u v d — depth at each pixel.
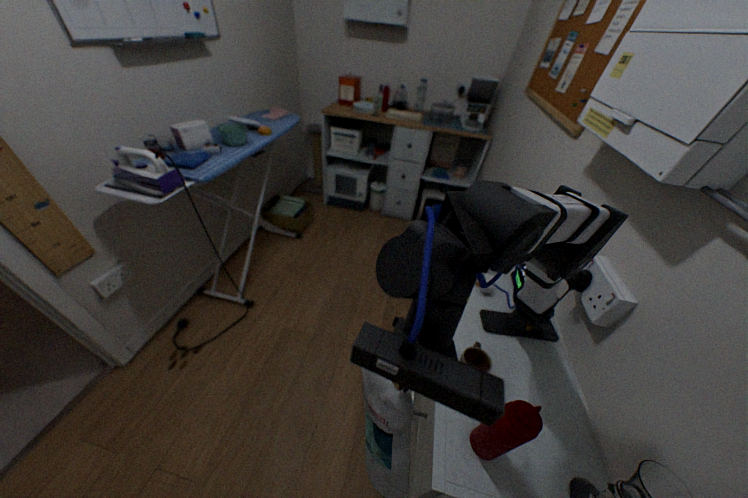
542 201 0.272
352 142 2.267
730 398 0.359
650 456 0.440
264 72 1.920
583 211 0.320
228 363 1.406
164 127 1.286
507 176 1.454
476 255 0.233
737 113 0.357
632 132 0.511
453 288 0.270
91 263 1.112
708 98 0.380
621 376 0.523
